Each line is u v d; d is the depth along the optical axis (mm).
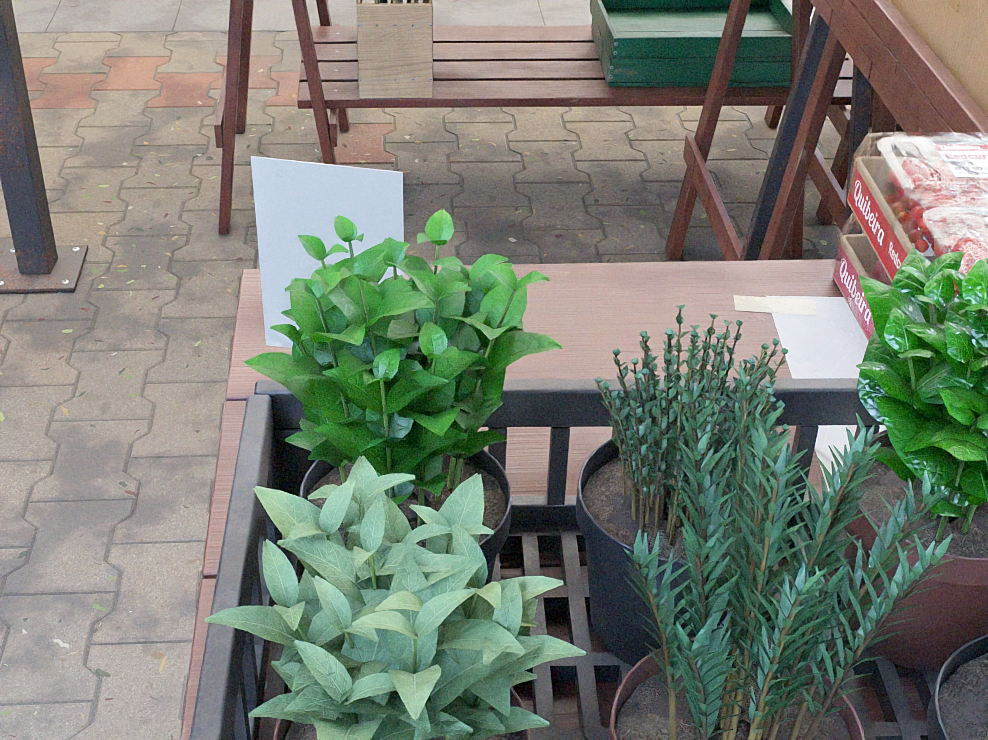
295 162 746
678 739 517
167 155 3020
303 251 780
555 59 2859
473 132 3153
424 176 2975
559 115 3244
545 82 2758
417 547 464
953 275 586
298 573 704
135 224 2774
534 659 452
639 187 2961
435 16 3727
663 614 470
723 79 2492
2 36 2310
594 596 641
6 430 2224
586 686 636
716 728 525
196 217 2803
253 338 880
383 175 742
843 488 429
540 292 934
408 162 3025
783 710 478
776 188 1954
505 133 3155
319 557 459
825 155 3112
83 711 1763
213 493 758
